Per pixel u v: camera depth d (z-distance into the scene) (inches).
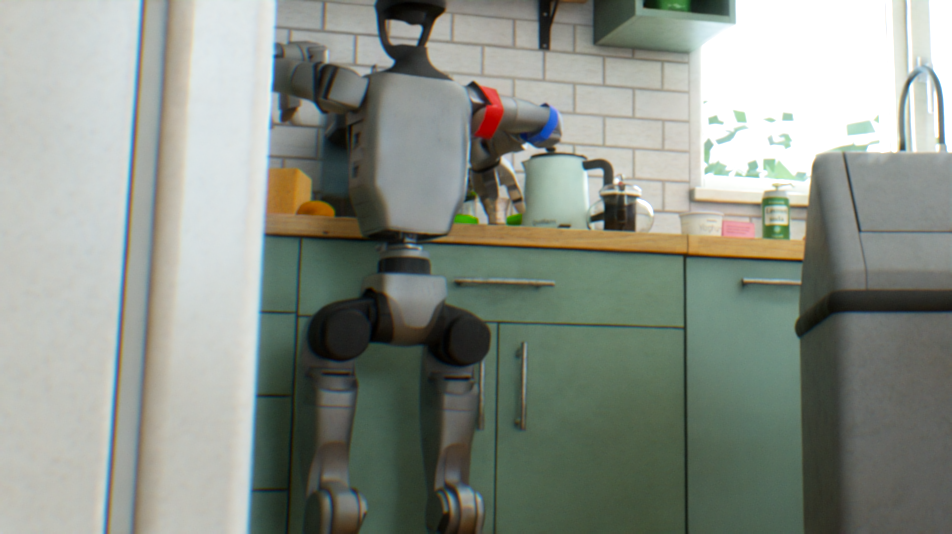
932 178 105.08
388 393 141.62
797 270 156.62
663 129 180.99
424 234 136.38
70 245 34.28
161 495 33.83
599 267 150.25
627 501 146.43
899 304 97.76
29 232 34.07
